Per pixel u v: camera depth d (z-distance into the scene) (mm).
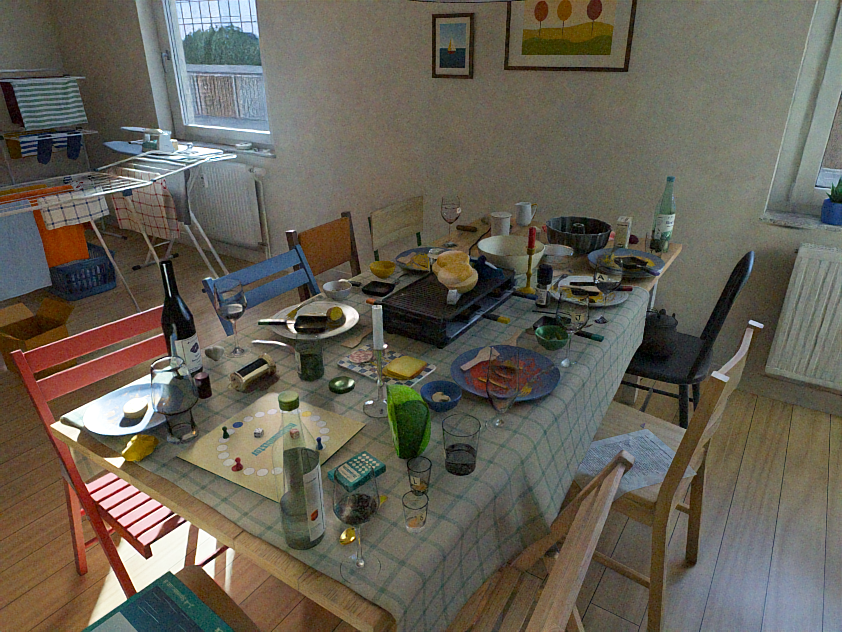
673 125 2552
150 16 4287
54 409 2668
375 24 3179
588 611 1704
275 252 4311
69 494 1549
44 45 4805
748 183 2473
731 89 2387
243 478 1113
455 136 3155
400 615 861
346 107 3485
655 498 1488
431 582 943
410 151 3347
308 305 1814
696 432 1343
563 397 1370
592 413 1533
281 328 1670
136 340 3292
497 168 3086
